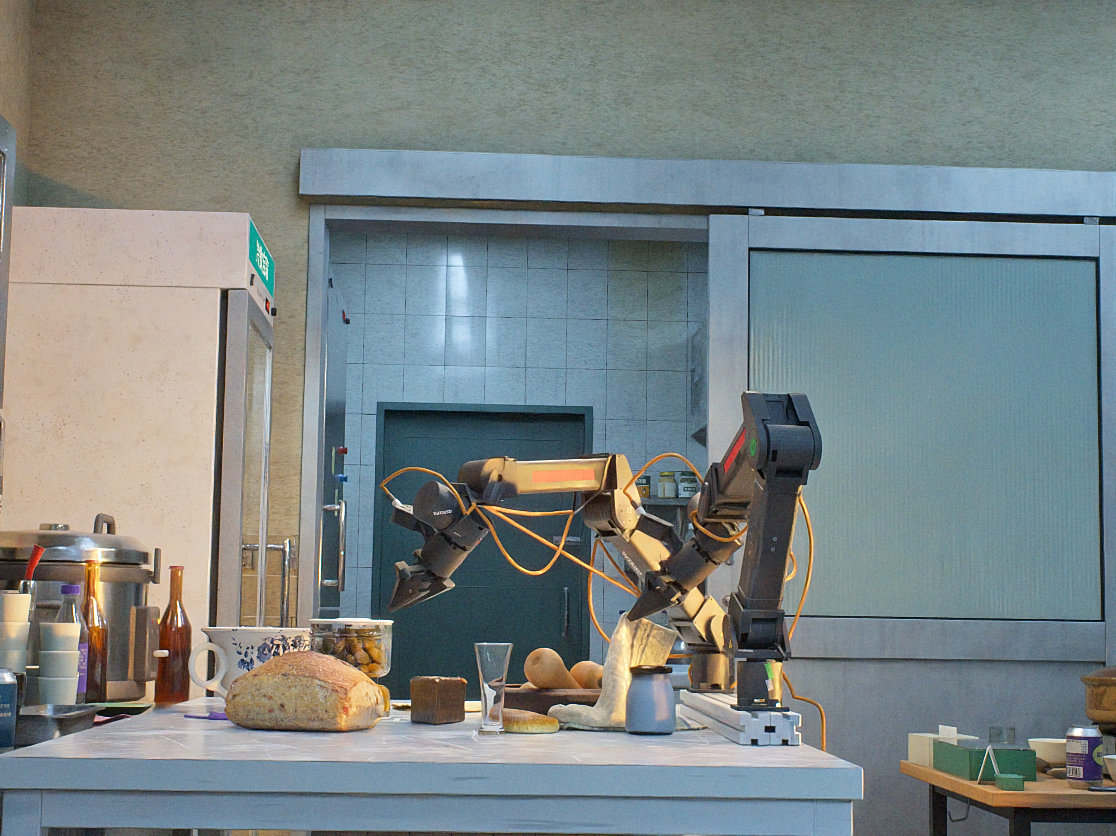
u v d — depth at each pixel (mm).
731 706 2431
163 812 1960
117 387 3919
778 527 2363
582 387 9010
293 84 4661
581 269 9075
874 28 4761
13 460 3890
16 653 2824
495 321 9022
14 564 3452
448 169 4592
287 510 4544
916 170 4657
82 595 3454
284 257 4612
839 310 4638
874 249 4645
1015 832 3305
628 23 4726
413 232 4773
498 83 4690
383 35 4688
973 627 4555
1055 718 4555
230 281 3957
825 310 4636
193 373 3931
